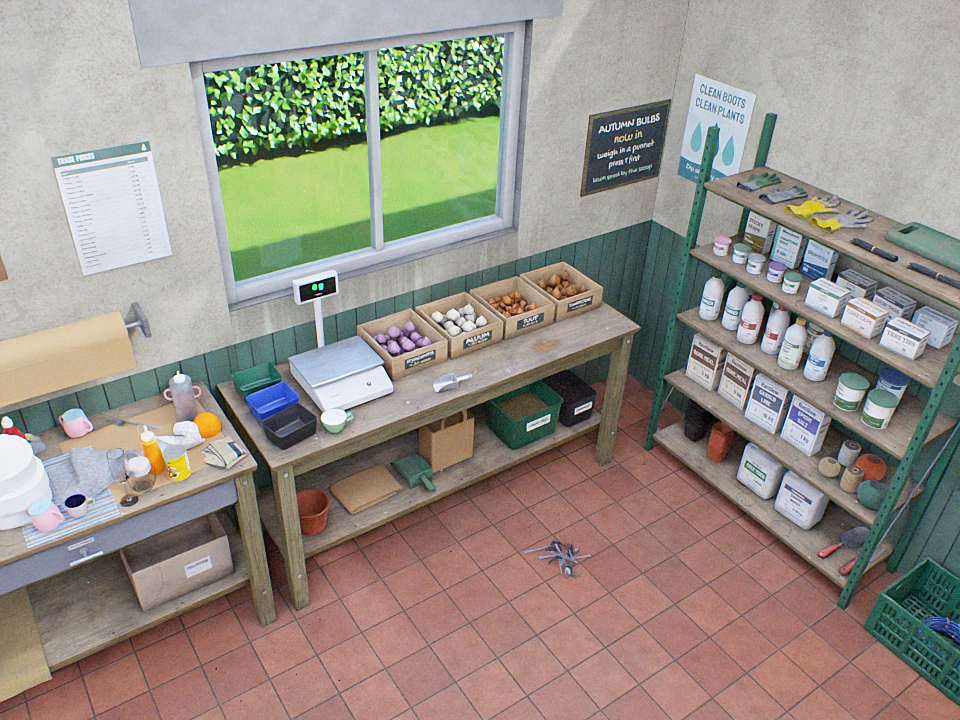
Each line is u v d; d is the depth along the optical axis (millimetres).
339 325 3498
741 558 3732
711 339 3685
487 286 3799
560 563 3598
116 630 3015
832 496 3375
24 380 2653
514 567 3640
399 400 3243
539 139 3617
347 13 2827
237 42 2665
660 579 3614
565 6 3339
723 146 3793
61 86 2437
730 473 4024
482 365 3461
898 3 2946
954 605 3413
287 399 3208
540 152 3658
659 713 3084
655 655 3293
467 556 3682
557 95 3550
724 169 3829
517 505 3957
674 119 4000
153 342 3036
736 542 3811
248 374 3264
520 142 3602
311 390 3175
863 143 3221
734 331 3719
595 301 3845
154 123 2645
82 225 2670
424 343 3428
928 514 3479
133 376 3059
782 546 3801
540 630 3371
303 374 3186
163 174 2745
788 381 3414
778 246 3530
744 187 3390
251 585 3243
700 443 4203
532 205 3794
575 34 3439
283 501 3038
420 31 3020
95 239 2717
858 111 3198
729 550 3769
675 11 3697
